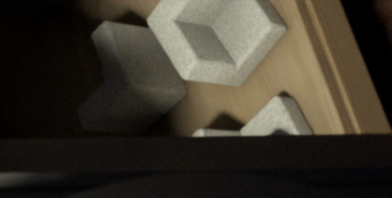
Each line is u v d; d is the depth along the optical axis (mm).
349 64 1017
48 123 1240
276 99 988
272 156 199
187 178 131
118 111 1075
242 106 1048
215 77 1018
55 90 1236
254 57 1023
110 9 1184
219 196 124
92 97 1077
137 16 1154
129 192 128
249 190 127
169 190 127
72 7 1226
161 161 198
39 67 1258
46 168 195
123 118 1091
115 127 1101
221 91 1067
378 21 1196
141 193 127
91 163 197
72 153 204
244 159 198
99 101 1070
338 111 976
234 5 1030
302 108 999
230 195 125
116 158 200
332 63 1001
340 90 993
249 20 1016
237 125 1050
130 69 1056
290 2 1018
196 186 128
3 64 1303
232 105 1056
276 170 192
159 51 1102
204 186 128
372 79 1196
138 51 1080
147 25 1143
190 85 1096
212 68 1005
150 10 1142
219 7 1031
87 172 193
